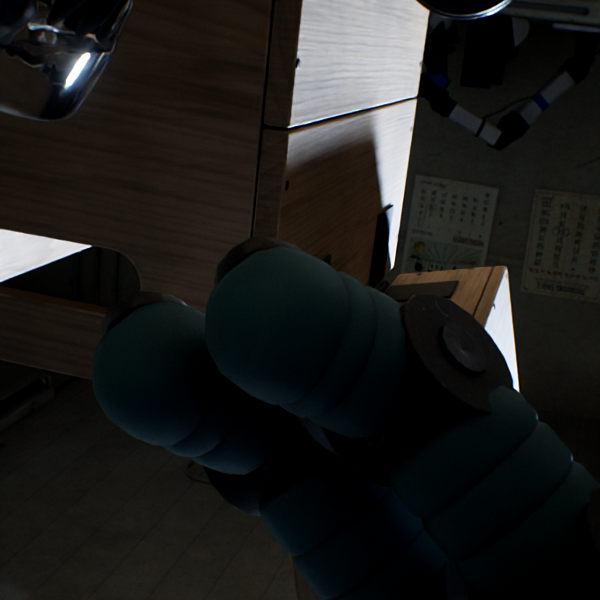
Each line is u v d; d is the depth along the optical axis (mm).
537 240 3518
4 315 406
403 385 85
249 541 2523
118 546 2431
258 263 84
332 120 413
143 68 360
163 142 365
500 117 3449
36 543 2404
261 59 346
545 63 3358
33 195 387
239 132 355
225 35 347
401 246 3678
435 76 2899
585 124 3372
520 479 85
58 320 399
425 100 3511
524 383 3676
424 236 3637
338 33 393
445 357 87
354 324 83
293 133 356
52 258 572
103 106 368
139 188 373
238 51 347
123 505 2632
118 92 365
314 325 81
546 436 89
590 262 3484
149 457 2929
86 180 379
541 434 89
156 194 371
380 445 89
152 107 363
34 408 3131
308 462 99
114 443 2996
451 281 596
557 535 84
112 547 2424
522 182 3486
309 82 364
